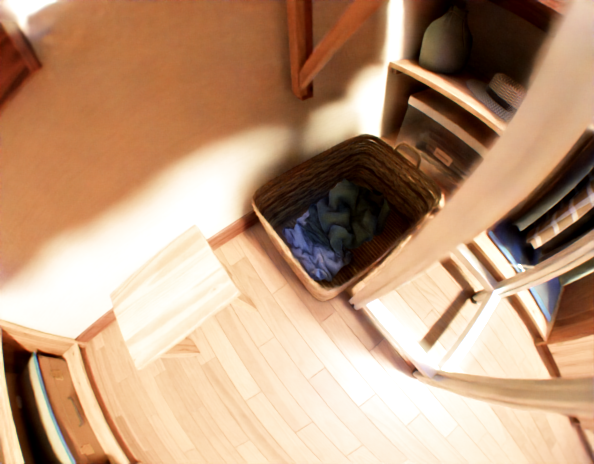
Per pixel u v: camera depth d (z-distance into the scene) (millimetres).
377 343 595
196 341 607
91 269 425
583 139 234
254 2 247
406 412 482
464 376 324
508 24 332
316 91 512
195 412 494
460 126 567
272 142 568
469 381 302
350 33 235
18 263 210
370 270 706
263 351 596
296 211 789
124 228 437
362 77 557
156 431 439
